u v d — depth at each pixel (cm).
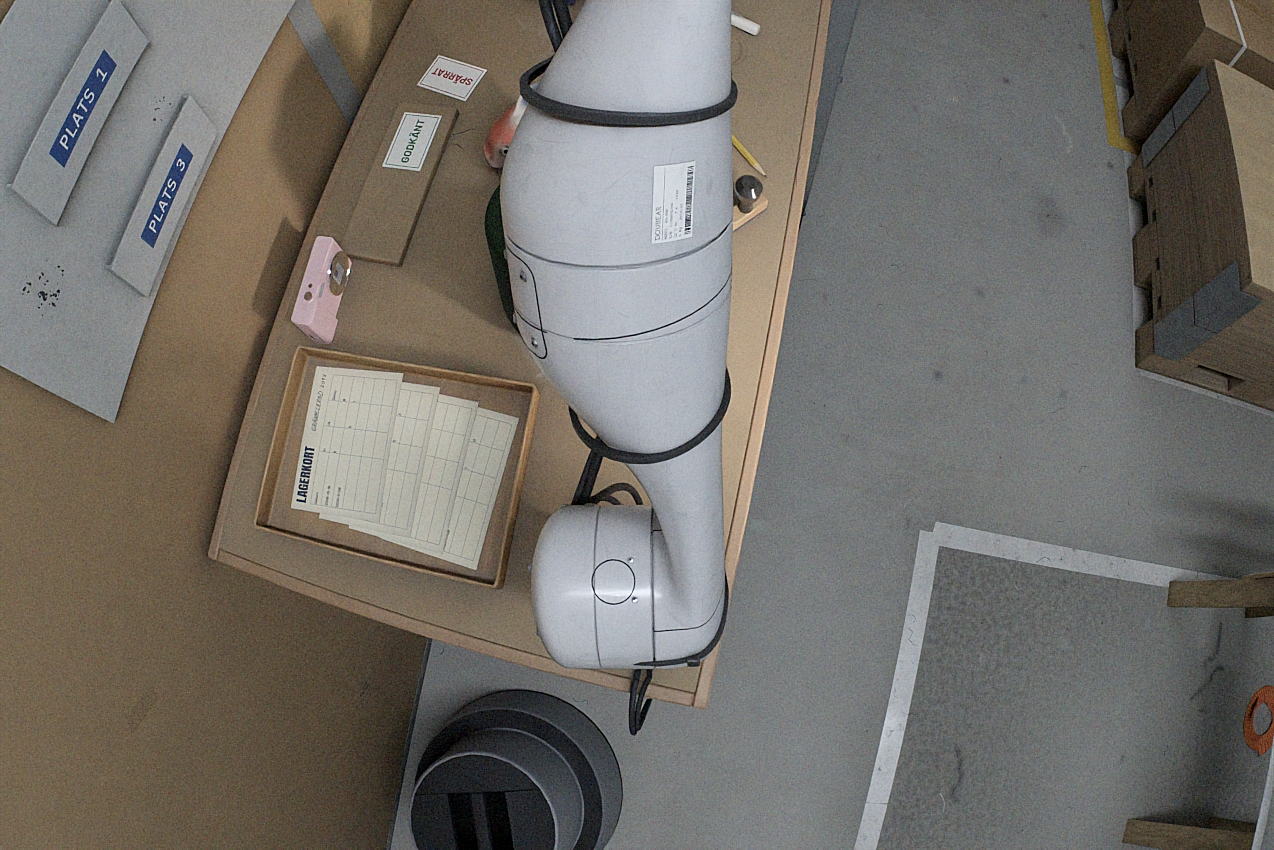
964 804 150.8
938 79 199.7
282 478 76.4
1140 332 175.5
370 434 77.2
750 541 168.3
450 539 74.4
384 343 80.4
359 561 74.4
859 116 196.2
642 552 41.7
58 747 50.4
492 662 162.6
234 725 84.3
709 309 30.6
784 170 84.6
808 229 187.4
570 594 41.0
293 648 99.8
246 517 75.7
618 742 157.6
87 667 55.5
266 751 93.3
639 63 24.3
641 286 28.2
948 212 188.3
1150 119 183.5
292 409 78.0
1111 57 203.4
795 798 153.2
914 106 197.1
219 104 62.0
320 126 82.7
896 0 208.0
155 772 66.5
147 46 49.5
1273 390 160.9
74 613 53.7
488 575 73.5
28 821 44.6
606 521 43.3
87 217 48.4
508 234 29.5
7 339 41.9
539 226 27.5
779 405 176.1
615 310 28.7
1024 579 163.9
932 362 177.9
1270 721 149.2
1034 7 208.4
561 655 42.1
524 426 77.3
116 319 54.9
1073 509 167.6
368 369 79.3
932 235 186.6
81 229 48.0
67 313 48.4
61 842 49.0
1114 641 158.7
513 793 118.3
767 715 158.3
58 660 51.2
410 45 91.3
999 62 201.7
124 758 60.9
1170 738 151.0
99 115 45.6
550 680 161.4
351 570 74.2
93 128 45.4
